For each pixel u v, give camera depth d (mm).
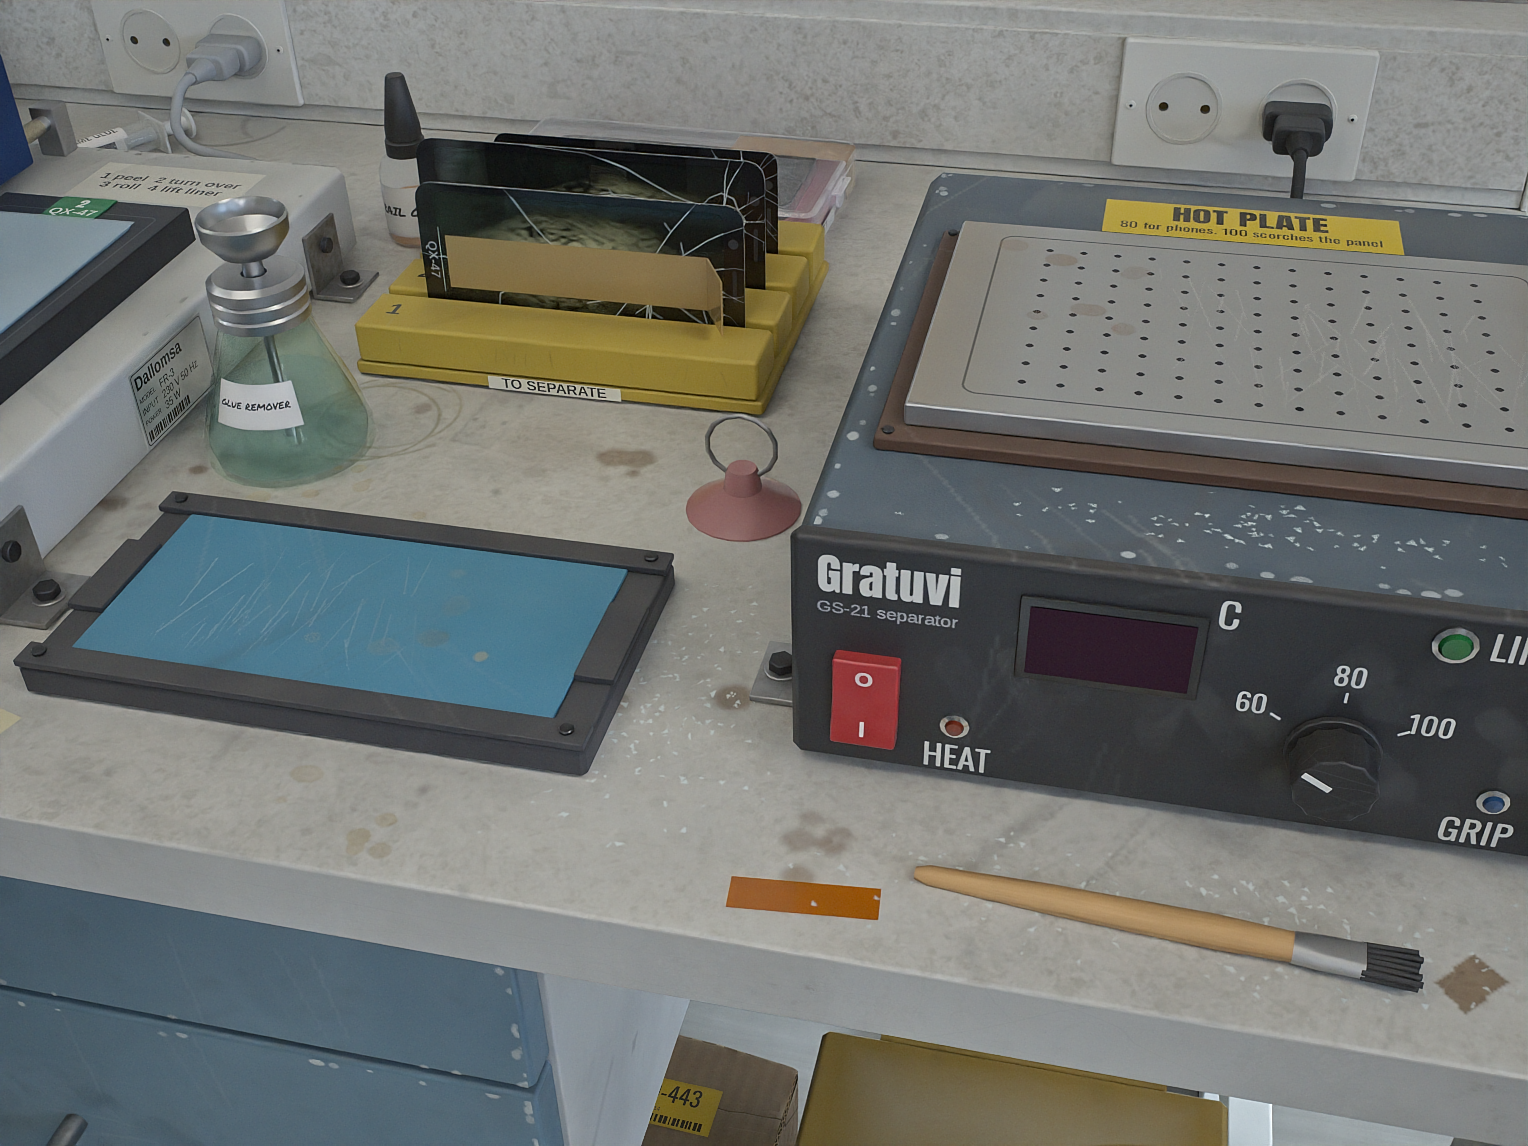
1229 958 447
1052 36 831
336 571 577
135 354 645
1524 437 471
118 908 569
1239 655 449
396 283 730
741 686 544
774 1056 1356
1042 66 841
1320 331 525
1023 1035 450
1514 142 809
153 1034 613
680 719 531
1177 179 863
